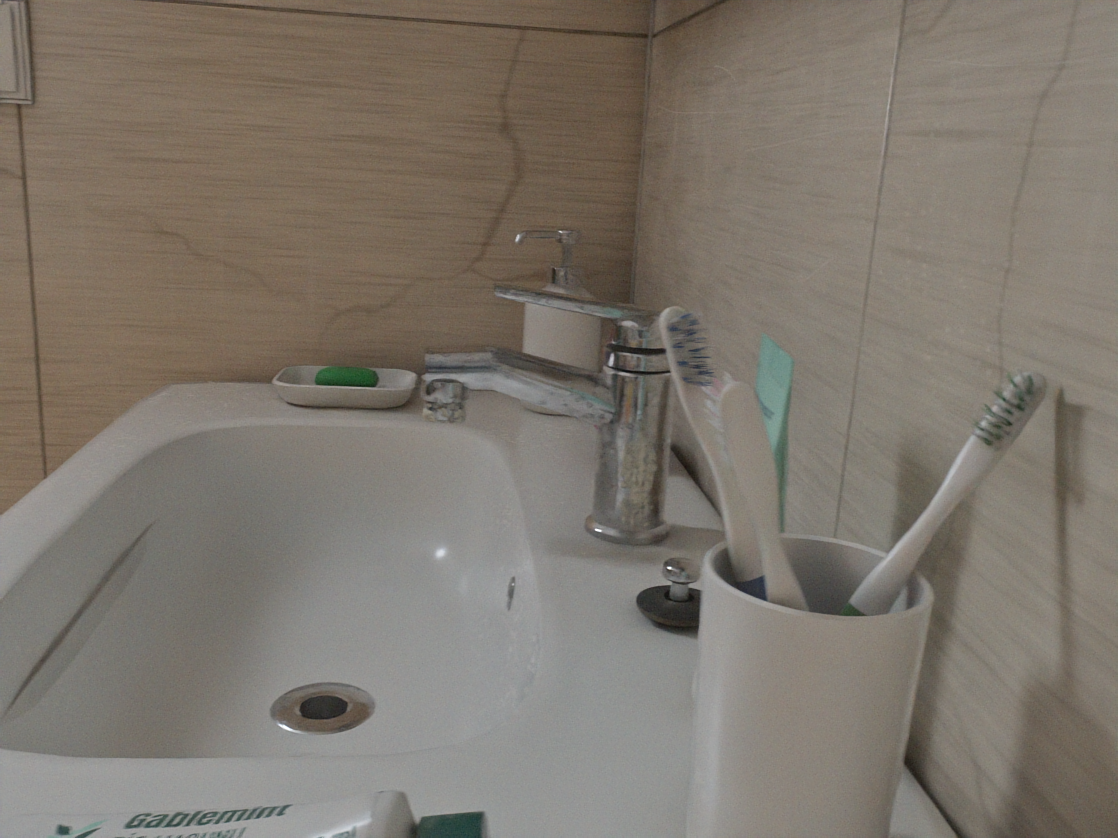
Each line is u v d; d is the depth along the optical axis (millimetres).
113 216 1032
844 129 535
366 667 747
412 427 914
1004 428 346
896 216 471
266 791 392
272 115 1023
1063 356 343
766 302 653
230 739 649
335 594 847
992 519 383
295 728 666
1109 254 321
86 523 675
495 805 391
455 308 1088
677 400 887
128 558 728
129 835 343
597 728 447
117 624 694
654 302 993
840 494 528
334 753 642
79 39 990
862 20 516
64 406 1073
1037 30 364
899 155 469
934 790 422
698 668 353
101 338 1059
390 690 718
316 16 1005
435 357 634
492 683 664
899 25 475
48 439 1079
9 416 1070
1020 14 375
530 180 1063
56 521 646
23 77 985
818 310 564
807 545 378
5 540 612
